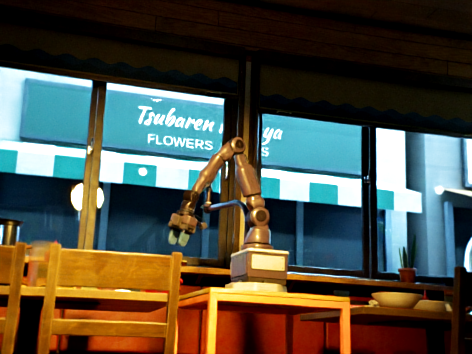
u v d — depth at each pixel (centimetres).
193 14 408.3
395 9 424.8
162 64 393.9
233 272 284.8
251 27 416.5
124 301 261.1
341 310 262.9
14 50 373.6
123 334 220.1
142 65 390.6
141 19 399.0
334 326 383.1
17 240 282.0
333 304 260.9
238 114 398.4
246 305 299.9
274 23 421.2
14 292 214.5
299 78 415.0
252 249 272.4
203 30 407.8
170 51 396.9
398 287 385.9
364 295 395.7
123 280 221.7
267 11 421.7
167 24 402.6
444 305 322.4
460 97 441.6
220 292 247.5
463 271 231.7
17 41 375.1
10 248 215.7
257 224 282.7
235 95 400.7
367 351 385.0
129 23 396.6
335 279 377.1
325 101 416.2
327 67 416.6
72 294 247.9
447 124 434.8
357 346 384.1
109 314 353.2
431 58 445.3
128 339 353.0
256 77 406.4
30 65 374.0
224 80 401.8
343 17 432.7
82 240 370.0
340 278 378.0
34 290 245.0
